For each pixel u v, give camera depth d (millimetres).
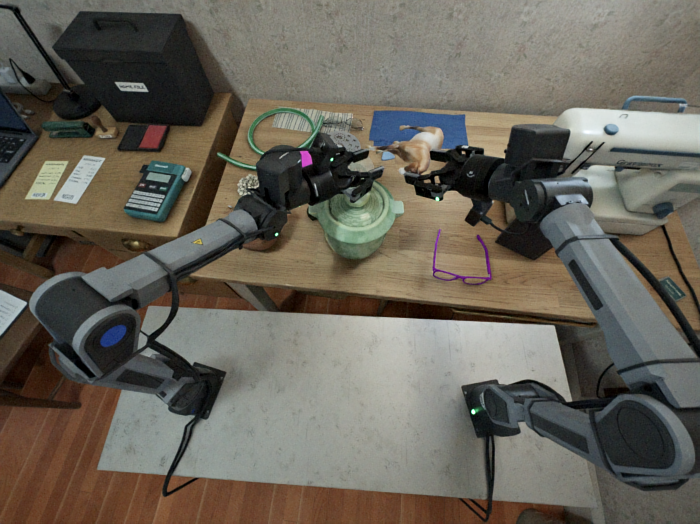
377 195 688
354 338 699
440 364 670
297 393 655
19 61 1112
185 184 928
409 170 601
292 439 620
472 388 644
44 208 907
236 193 927
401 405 639
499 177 474
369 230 656
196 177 938
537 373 657
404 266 812
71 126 986
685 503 786
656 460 247
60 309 298
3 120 987
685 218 856
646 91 938
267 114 1044
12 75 1078
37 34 1010
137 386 425
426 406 637
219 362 686
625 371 288
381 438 616
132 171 955
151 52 802
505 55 893
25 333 1063
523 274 792
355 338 699
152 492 1236
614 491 990
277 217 508
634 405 262
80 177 951
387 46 910
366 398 647
